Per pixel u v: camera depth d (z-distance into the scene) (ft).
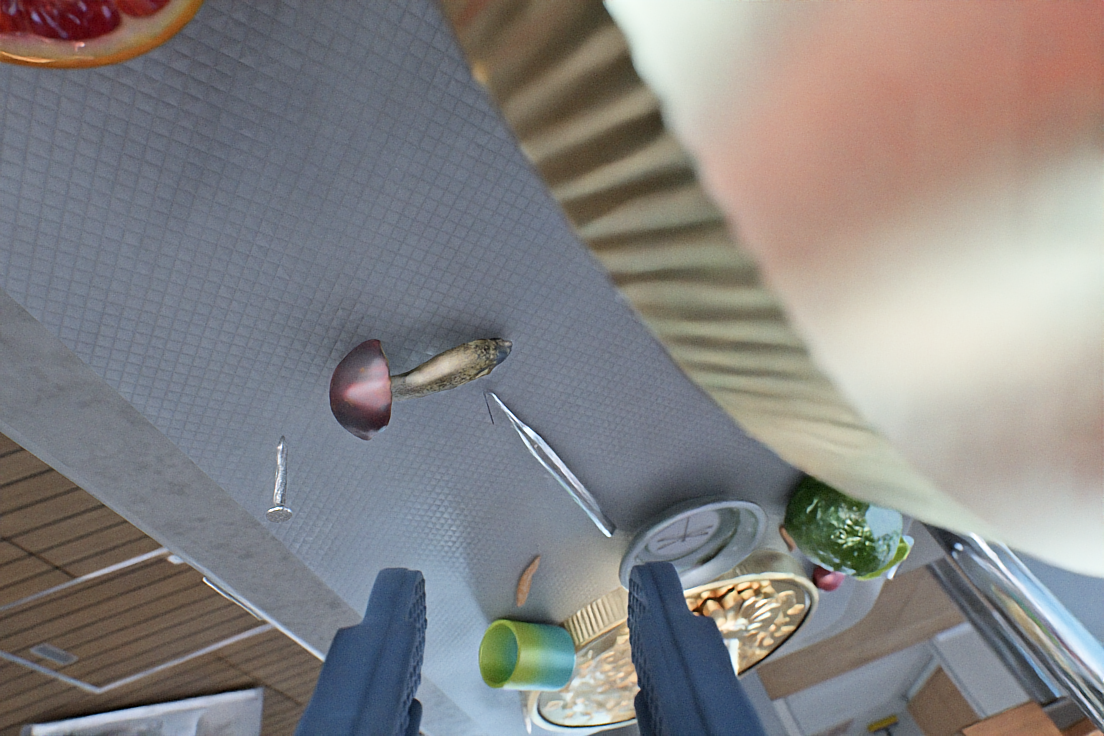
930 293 0.178
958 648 11.209
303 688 5.547
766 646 1.755
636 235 0.174
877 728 15.674
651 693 0.444
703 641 0.422
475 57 0.175
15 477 3.137
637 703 0.467
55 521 3.406
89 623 4.083
